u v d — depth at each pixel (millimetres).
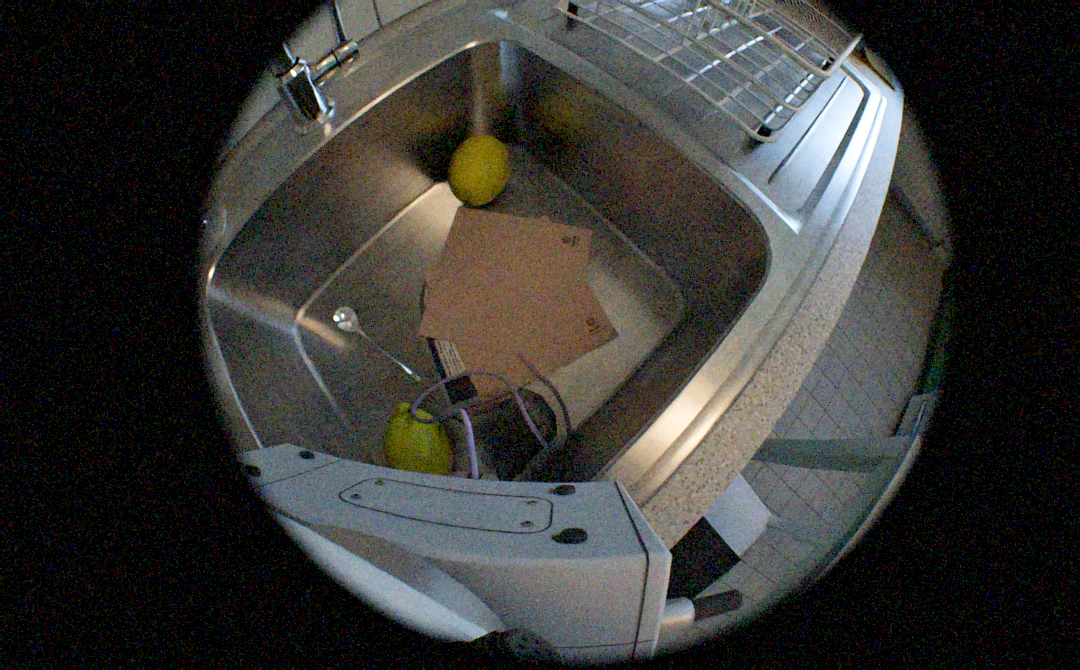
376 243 439
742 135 327
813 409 1133
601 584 58
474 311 408
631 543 67
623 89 324
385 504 77
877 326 1258
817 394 1151
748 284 299
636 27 374
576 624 55
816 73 199
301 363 368
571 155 429
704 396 241
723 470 227
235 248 260
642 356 421
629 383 392
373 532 59
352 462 106
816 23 456
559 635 54
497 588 56
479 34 343
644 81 339
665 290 448
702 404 239
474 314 407
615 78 337
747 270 311
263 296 328
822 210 301
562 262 434
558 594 57
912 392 1172
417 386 390
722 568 674
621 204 426
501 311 410
